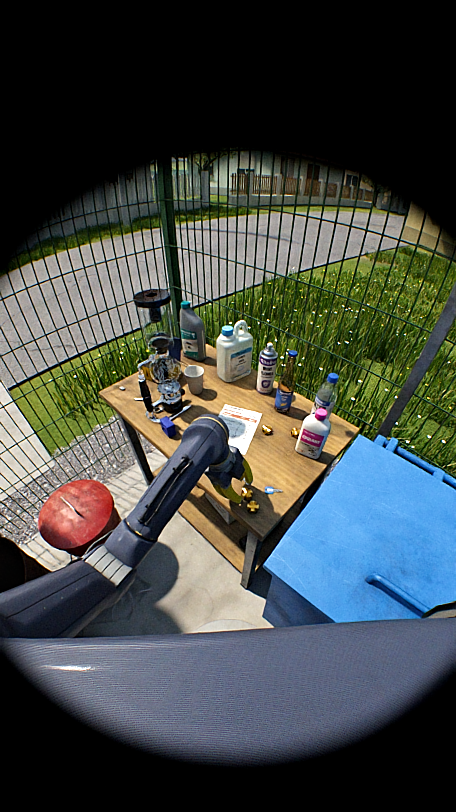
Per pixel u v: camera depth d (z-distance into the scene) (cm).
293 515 139.7
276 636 6.5
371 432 207.4
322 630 6.6
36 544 141.2
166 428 86.5
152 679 5.7
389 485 63.9
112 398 101.7
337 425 96.4
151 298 67.6
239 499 71.7
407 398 85.8
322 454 87.7
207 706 5.4
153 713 5.2
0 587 108.4
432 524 57.5
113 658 5.9
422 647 6.1
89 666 5.7
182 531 151.0
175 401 94.3
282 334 287.4
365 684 5.7
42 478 169.3
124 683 5.6
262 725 5.2
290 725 5.2
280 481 80.5
